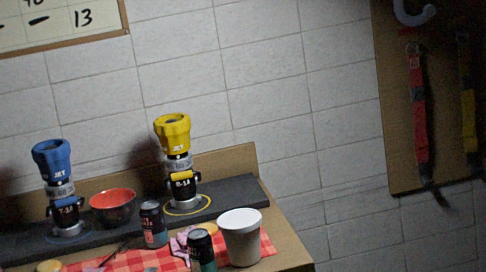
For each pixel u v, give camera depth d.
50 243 2.481
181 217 2.506
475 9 2.707
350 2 2.644
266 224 2.449
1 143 2.558
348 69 2.702
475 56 2.750
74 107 2.570
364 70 2.714
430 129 2.790
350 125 2.755
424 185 2.770
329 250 2.865
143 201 2.631
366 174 2.813
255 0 2.586
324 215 2.826
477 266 2.990
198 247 2.198
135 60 2.568
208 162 2.676
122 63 2.562
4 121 2.542
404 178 2.820
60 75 2.537
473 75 2.719
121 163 2.644
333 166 2.783
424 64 2.724
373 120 2.766
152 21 2.544
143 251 2.409
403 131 2.774
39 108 2.550
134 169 2.638
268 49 2.635
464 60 2.708
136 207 2.604
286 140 2.727
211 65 2.615
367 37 2.686
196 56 2.598
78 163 2.619
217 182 2.672
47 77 2.531
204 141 2.676
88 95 2.568
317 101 2.712
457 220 2.924
